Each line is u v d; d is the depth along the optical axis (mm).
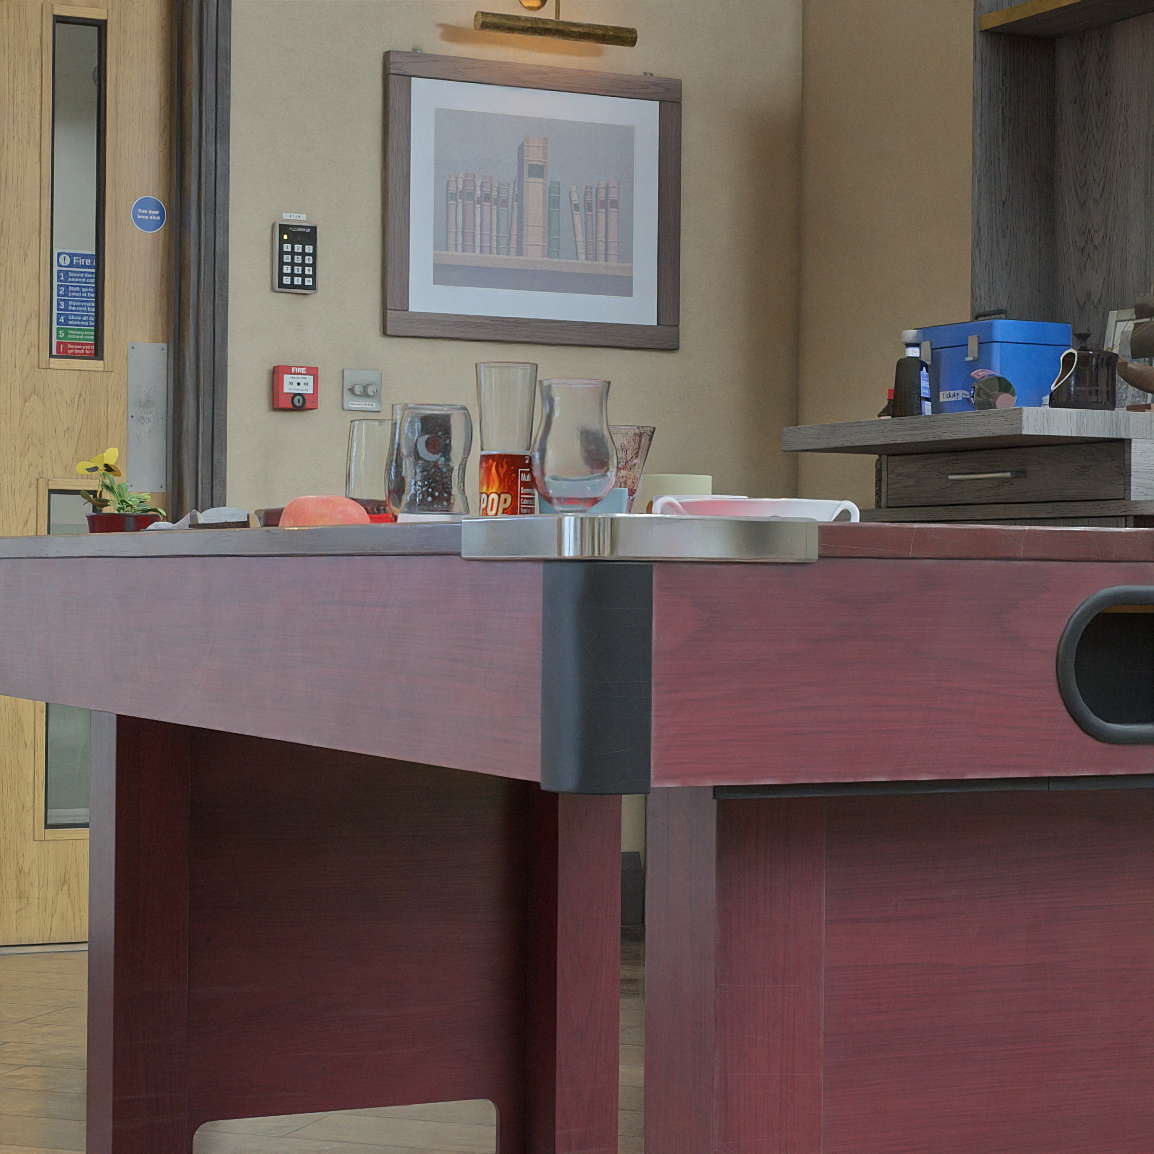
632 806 6112
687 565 1645
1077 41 5336
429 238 5871
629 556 1621
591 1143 3298
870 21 6040
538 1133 3316
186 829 3069
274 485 5732
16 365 5592
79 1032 4582
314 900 3224
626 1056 4407
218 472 5656
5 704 5586
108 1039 3048
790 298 6287
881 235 5993
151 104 5717
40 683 2645
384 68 5837
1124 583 1790
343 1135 3760
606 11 6073
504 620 1708
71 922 5649
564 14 6027
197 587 2233
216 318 5652
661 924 1902
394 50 5818
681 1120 1873
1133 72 5180
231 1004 3178
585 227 6038
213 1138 3731
